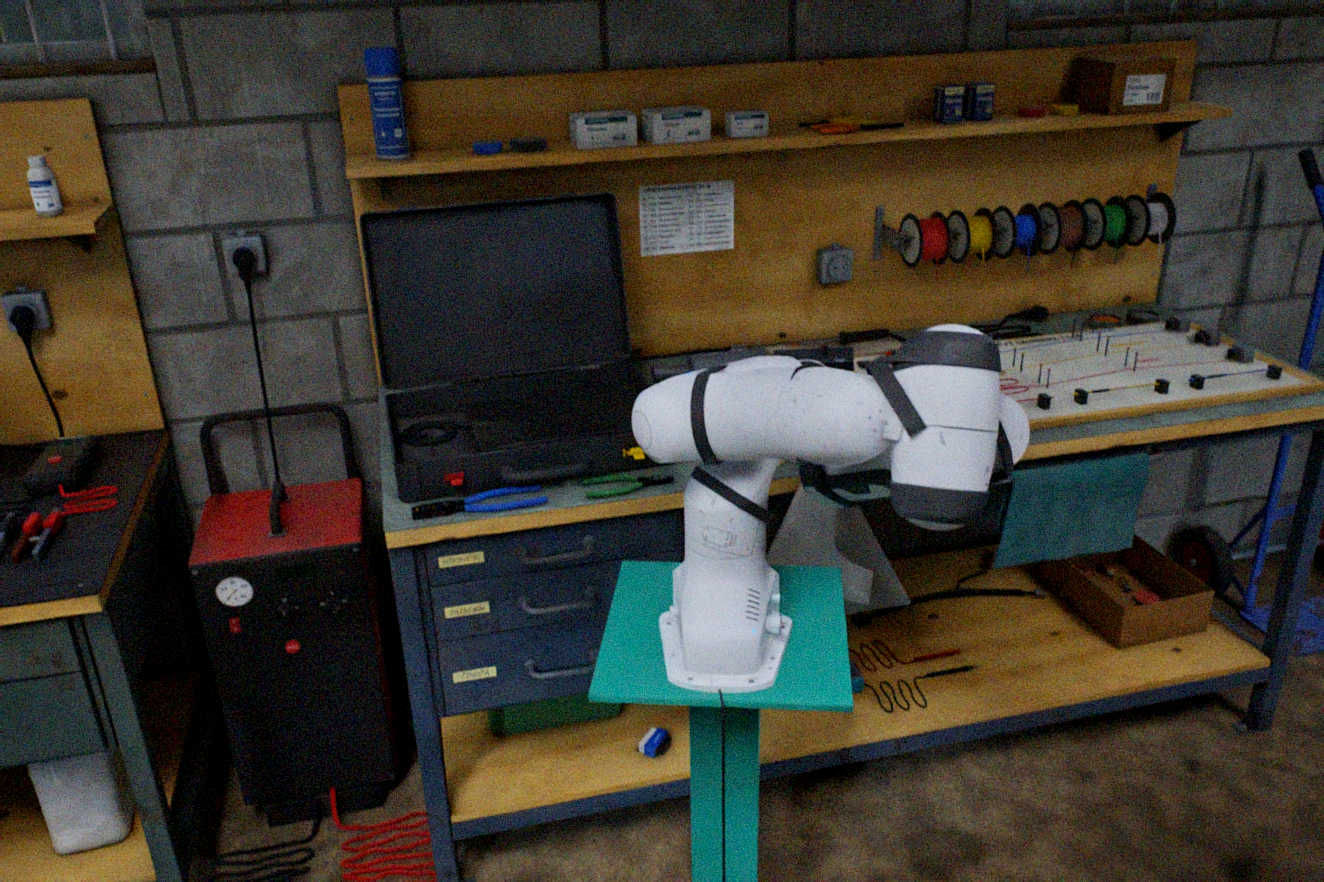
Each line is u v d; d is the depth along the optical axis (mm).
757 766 1607
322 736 2286
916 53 2403
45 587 1739
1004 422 1232
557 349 2269
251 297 2194
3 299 2100
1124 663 2481
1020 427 1241
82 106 2034
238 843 2320
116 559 1843
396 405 2154
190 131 2118
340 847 2303
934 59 2391
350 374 2382
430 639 1934
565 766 2217
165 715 2395
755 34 2303
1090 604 2606
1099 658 2501
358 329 2347
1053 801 2374
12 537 1890
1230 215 2764
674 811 2374
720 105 2318
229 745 2445
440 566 1864
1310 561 2379
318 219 2242
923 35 2391
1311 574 3172
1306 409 2173
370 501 2509
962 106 2347
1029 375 2300
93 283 2159
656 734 2256
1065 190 2594
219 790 2467
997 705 2358
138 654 2068
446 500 1862
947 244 2423
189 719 2384
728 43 2297
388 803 2417
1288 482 3169
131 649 2026
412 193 2238
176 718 2385
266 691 2213
